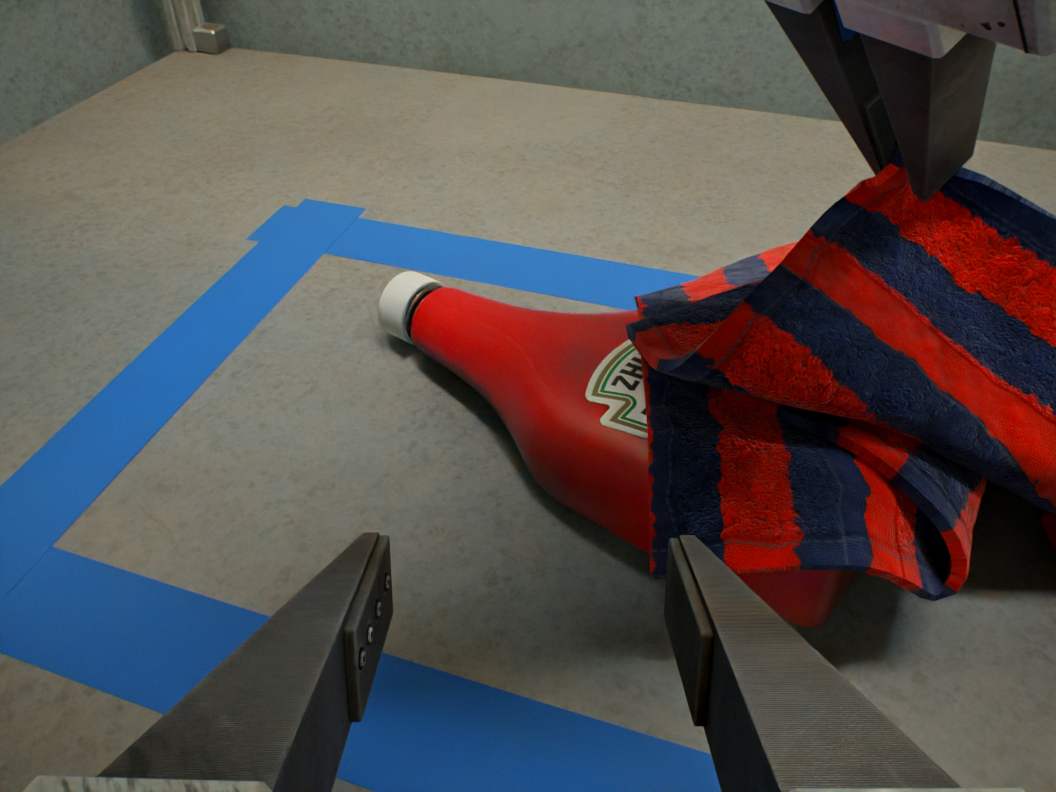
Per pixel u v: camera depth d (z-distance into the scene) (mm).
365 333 357
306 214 435
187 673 235
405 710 226
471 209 439
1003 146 497
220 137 510
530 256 403
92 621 248
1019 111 573
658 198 447
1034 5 121
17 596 254
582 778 212
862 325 220
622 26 626
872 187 231
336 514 280
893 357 217
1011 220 224
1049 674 233
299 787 101
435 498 285
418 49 692
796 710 104
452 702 228
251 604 253
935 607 250
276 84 576
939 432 214
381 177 467
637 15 617
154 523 277
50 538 272
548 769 214
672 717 224
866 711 104
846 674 234
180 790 86
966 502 221
